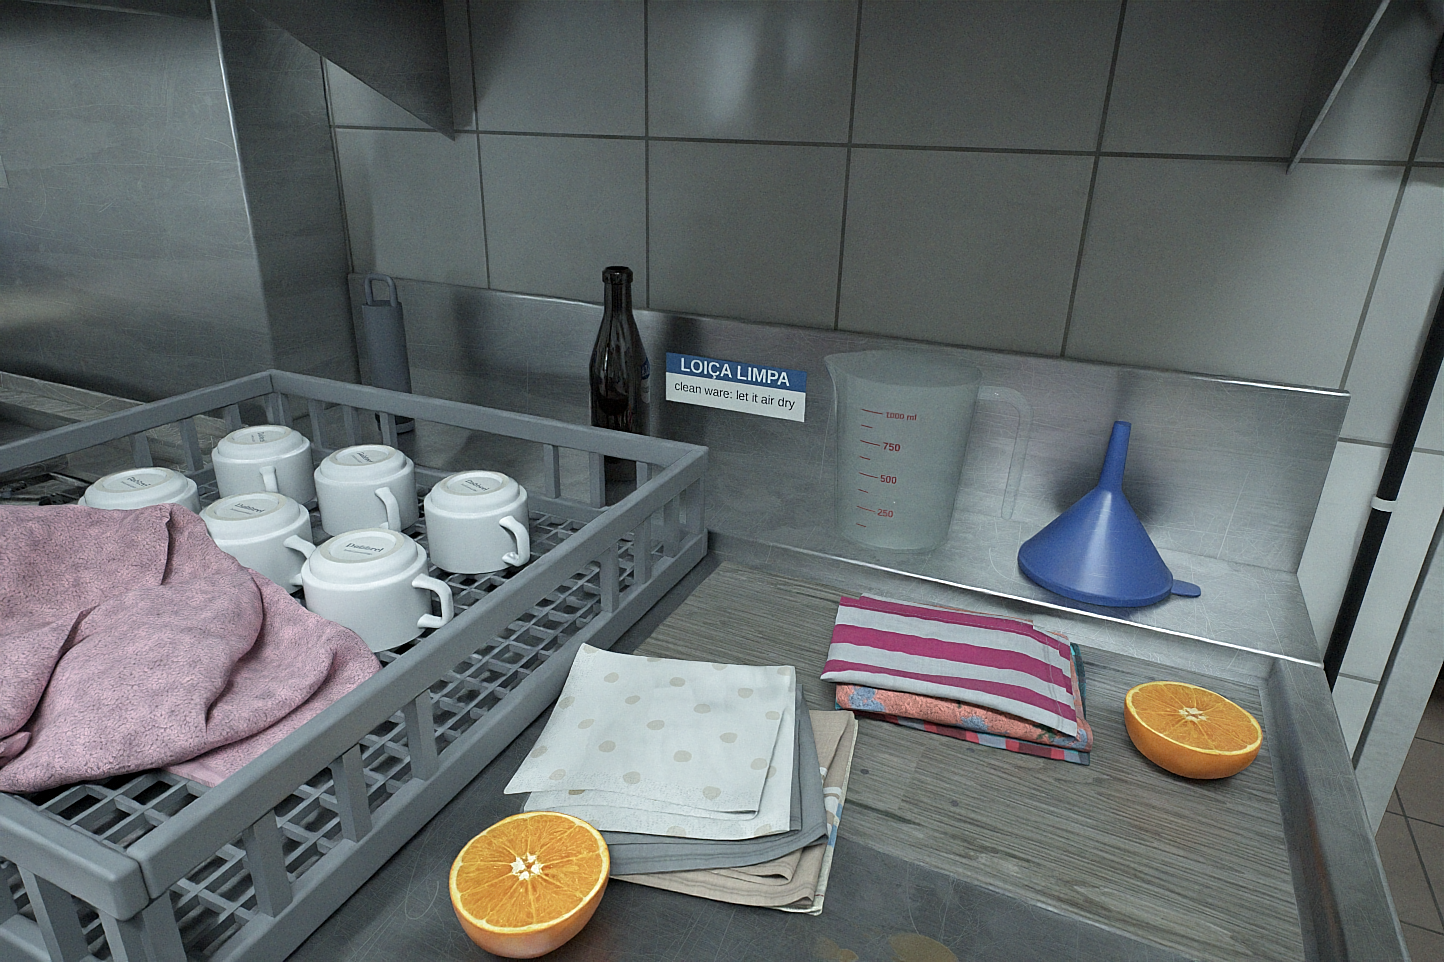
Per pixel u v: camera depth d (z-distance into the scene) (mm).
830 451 860
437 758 484
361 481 747
